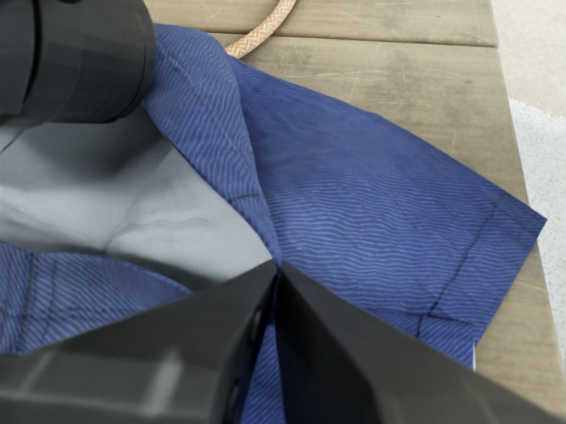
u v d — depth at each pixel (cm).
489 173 19.8
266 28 24.4
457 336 15.2
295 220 15.6
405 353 5.8
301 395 7.6
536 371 15.3
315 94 22.3
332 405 5.9
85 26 11.9
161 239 15.8
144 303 12.8
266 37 24.7
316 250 15.4
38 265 12.8
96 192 19.8
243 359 6.7
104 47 12.7
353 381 5.2
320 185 16.3
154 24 17.8
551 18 145.5
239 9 26.7
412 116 21.7
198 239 15.5
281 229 15.5
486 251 17.3
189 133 13.4
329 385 6.1
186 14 26.7
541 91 128.4
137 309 13.0
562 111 124.1
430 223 17.4
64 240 18.6
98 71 12.8
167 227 16.0
